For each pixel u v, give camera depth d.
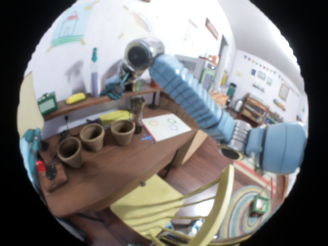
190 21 0.729
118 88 0.165
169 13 0.543
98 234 0.345
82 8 0.152
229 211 0.704
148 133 0.587
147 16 0.465
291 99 1.648
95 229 0.385
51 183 0.160
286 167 0.073
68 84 0.377
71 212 0.140
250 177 1.113
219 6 0.828
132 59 0.174
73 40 0.268
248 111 3.344
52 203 0.099
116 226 0.509
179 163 1.109
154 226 0.361
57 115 0.283
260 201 0.621
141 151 0.470
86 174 0.299
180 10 0.575
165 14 0.532
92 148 0.377
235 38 2.045
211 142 1.764
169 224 0.488
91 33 0.321
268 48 1.205
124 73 0.213
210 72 0.759
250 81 3.033
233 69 3.383
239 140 0.204
